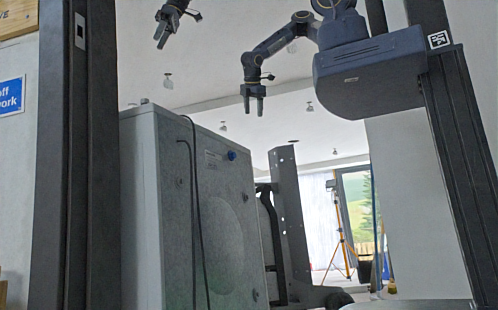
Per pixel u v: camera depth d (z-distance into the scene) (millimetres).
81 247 832
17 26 973
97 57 976
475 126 1063
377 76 1123
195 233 1086
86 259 839
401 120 2440
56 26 931
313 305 2271
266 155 7677
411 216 2307
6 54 994
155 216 961
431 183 2308
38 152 868
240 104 4676
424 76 1134
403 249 2286
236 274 1233
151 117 1032
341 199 8613
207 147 1257
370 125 2499
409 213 2314
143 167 1007
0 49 1005
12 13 989
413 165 2362
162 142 1044
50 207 823
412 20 1195
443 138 1086
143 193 988
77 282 807
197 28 3288
